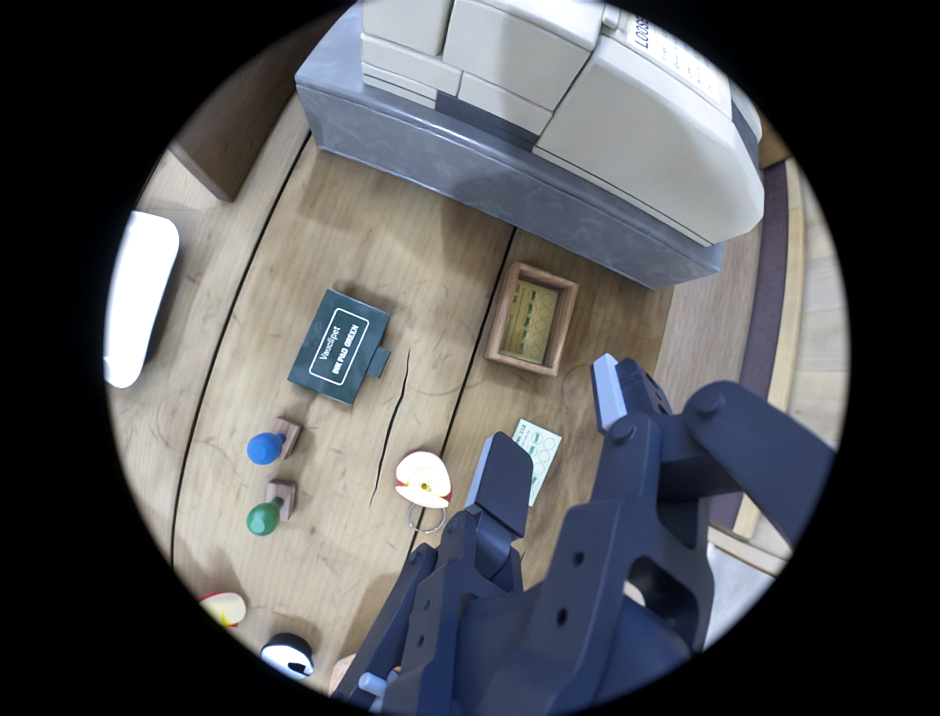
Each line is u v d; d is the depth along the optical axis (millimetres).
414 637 64
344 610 310
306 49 286
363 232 326
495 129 240
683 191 235
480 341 351
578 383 376
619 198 272
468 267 350
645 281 377
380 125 252
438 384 339
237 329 296
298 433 301
